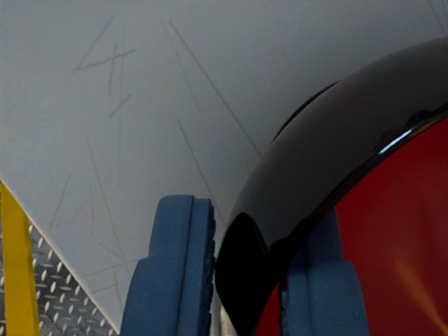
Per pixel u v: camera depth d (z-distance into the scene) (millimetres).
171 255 121
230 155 180
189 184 180
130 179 174
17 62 152
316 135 123
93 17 152
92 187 172
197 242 125
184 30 160
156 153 173
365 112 118
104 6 151
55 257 1374
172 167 176
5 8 145
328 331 104
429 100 112
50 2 148
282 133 137
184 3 156
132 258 186
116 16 153
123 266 187
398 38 177
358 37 174
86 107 162
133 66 160
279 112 178
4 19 147
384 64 129
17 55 151
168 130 171
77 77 158
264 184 128
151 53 160
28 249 829
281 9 164
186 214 131
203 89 168
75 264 182
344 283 113
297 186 119
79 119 163
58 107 160
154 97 165
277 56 170
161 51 160
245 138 178
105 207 176
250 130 178
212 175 181
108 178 172
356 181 110
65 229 176
